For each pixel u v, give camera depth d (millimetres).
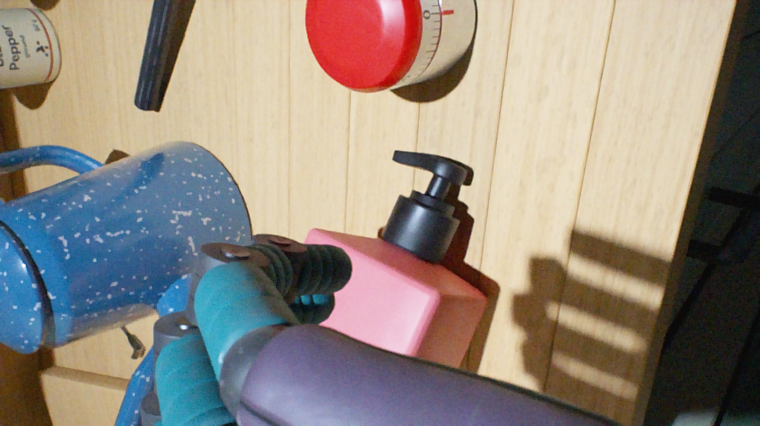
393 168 377
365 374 85
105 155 539
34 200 385
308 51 388
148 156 444
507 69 321
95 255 381
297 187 425
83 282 375
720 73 275
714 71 271
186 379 121
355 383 84
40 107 575
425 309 299
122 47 486
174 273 421
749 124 599
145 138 502
